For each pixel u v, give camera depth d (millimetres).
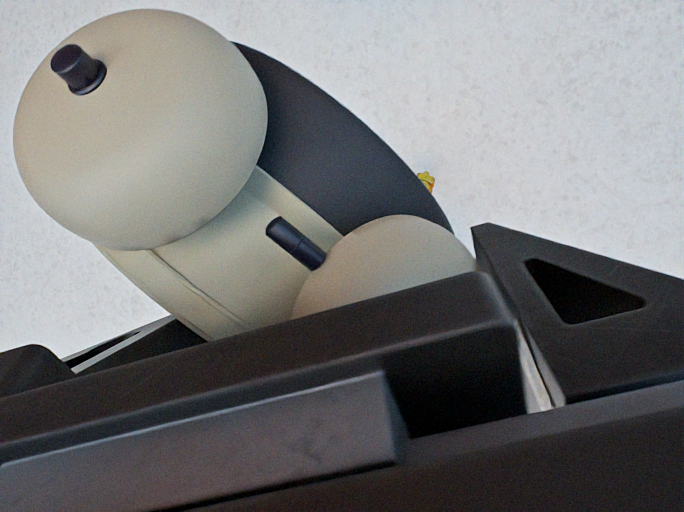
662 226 307
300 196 86
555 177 318
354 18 335
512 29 311
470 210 335
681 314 58
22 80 411
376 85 338
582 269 71
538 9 305
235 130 68
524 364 73
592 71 303
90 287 427
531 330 64
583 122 309
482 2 313
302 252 72
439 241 77
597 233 317
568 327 62
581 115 309
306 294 75
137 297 416
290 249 71
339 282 72
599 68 302
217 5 358
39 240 433
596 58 302
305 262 73
